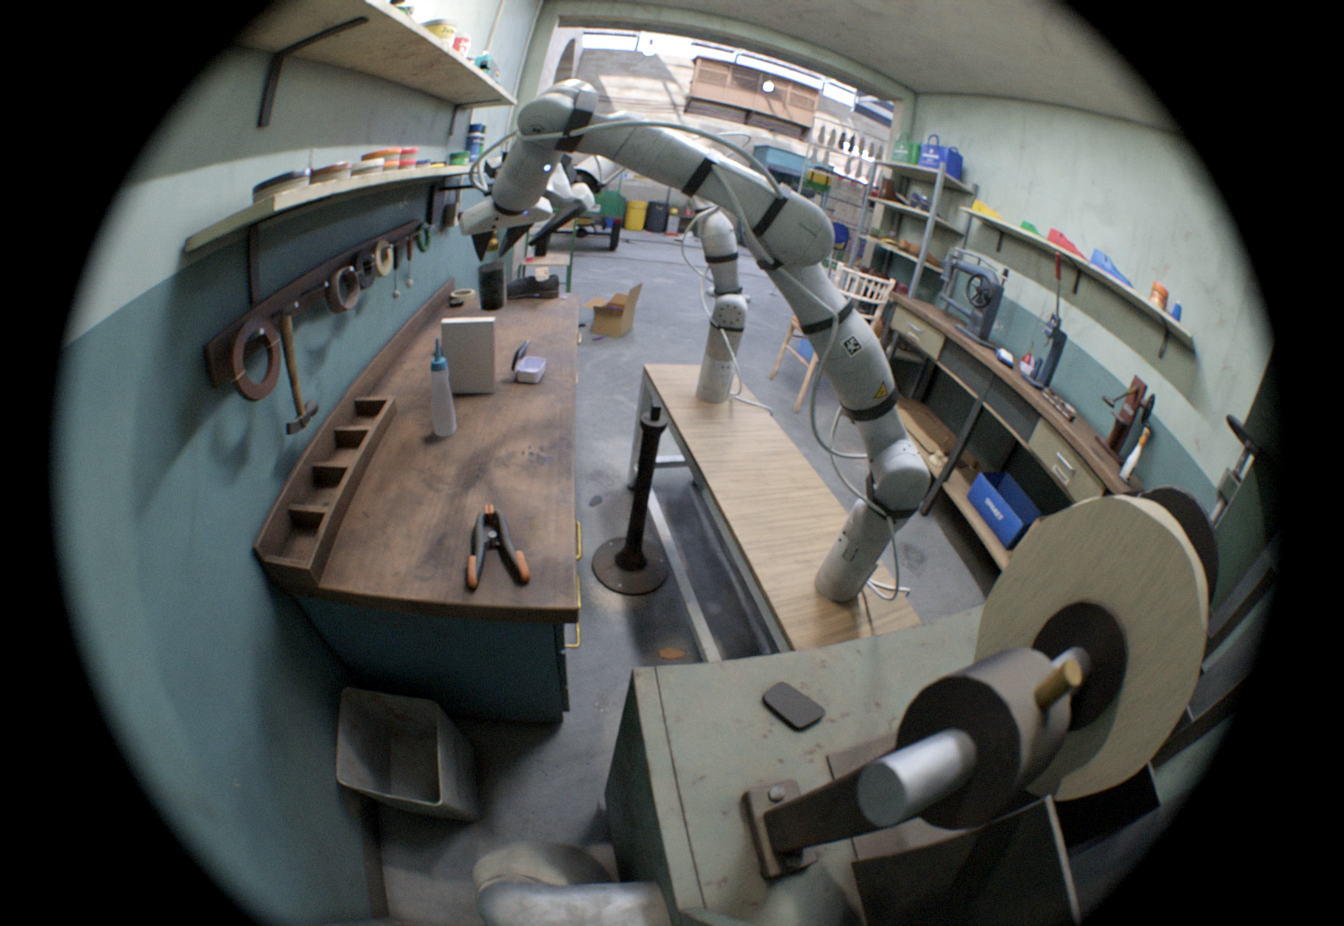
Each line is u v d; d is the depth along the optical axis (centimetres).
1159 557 9.1
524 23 116.7
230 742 23.4
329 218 55.2
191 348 25.6
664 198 769.0
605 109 620.3
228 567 36.7
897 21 88.4
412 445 82.6
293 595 55.0
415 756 77.5
